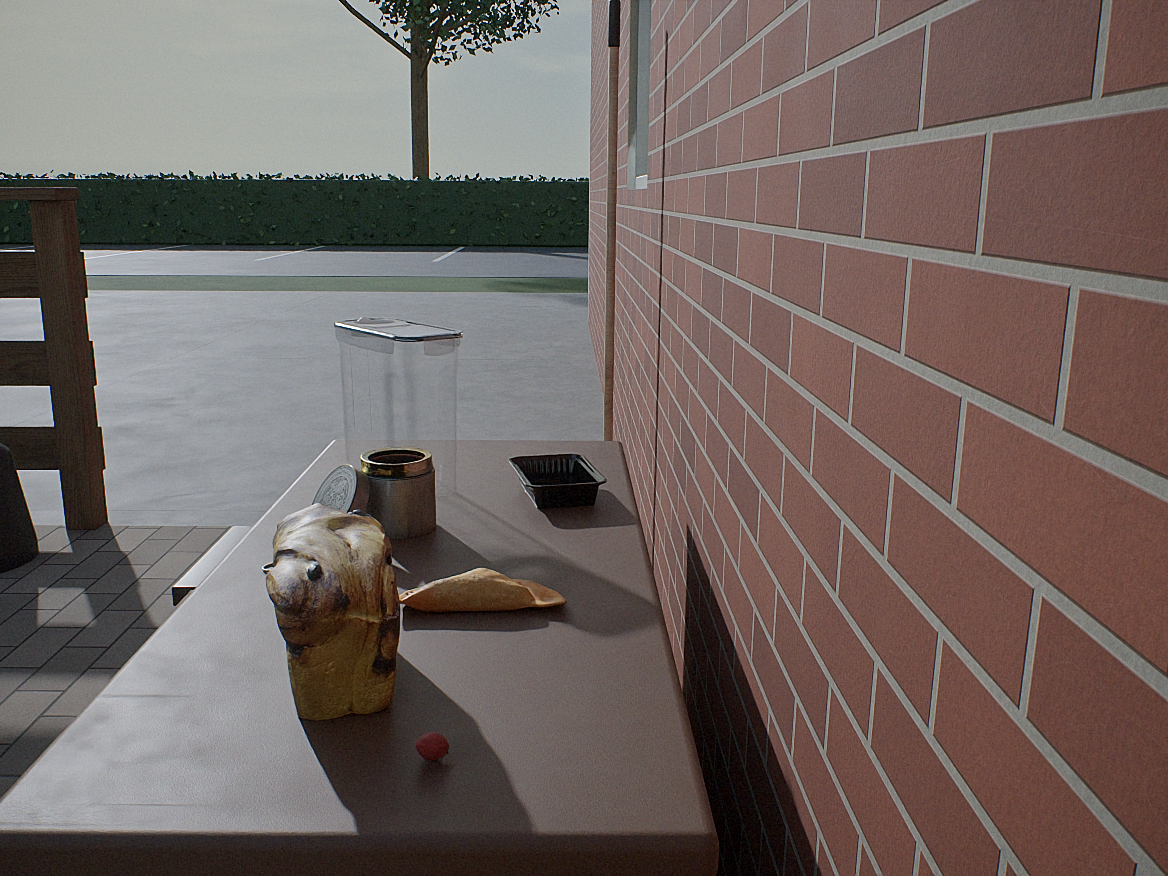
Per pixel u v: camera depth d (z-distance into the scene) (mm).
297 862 692
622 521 1375
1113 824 382
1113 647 384
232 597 1103
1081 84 409
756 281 1098
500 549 1262
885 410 659
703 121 1513
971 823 516
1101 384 394
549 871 697
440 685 910
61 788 743
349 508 1239
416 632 1020
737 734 1201
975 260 516
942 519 559
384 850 692
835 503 778
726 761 1278
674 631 1868
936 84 569
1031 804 450
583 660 962
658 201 2213
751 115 1129
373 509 1291
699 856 697
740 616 1186
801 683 884
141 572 2647
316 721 845
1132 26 372
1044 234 441
